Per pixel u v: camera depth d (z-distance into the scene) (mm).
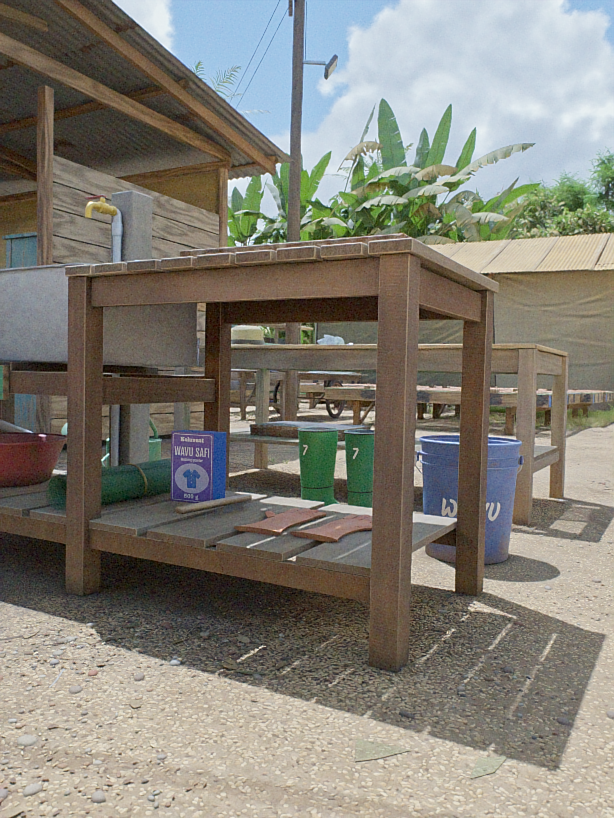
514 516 2676
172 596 1704
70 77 4720
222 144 6217
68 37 4854
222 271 1478
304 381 15119
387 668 1297
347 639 1449
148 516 1755
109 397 1756
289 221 7653
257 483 3544
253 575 1461
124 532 1636
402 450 1270
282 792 909
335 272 1347
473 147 22591
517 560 2129
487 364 1752
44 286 1813
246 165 6510
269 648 1391
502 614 1629
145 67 4905
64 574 1869
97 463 1710
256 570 1457
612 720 1126
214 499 1933
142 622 1521
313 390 12399
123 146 6462
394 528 1282
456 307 1557
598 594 1802
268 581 1443
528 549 2274
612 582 1915
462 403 1764
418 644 1431
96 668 1278
